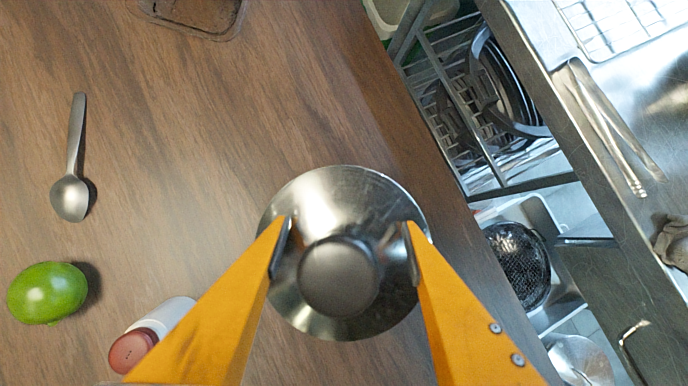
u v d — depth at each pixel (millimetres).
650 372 471
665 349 432
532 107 633
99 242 376
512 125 635
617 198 388
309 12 481
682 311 378
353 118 458
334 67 469
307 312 141
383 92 474
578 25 427
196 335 79
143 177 398
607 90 414
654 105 421
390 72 483
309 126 445
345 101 462
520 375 72
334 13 487
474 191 1052
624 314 467
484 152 626
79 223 376
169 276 380
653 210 388
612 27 405
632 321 460
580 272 507
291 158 432
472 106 773
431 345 88
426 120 774
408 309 141
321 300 109
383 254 134
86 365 351
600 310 505
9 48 403
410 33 680
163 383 68
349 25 487
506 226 1060
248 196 413
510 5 416
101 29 426
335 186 137
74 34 419
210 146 418
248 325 85
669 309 391
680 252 358
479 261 446
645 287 407
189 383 68
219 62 443
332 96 460
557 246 528
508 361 75
